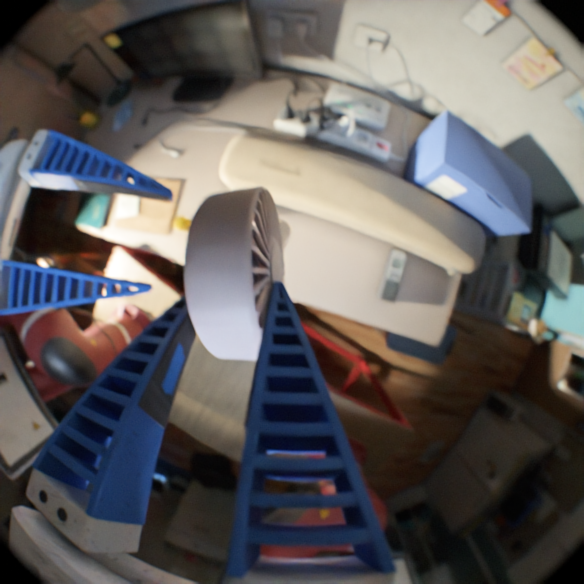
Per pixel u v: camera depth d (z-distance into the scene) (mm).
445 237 465
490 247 874
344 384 1273
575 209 350
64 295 93
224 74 427
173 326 84
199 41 277
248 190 101
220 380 594
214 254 86
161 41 248
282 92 516
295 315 91
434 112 489
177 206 566
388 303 591
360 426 608
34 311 215
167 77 423
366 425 608
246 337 96
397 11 172
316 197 464
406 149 528
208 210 93
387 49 317
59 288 85
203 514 1177
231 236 86
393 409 758
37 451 122
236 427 615
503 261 749
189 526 999
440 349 916
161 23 181
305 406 59
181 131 535
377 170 455
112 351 416
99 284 102
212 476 1503
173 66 369
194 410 611
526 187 324
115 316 569
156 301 570
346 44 347
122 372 62
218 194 103
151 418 60
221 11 182
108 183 97
